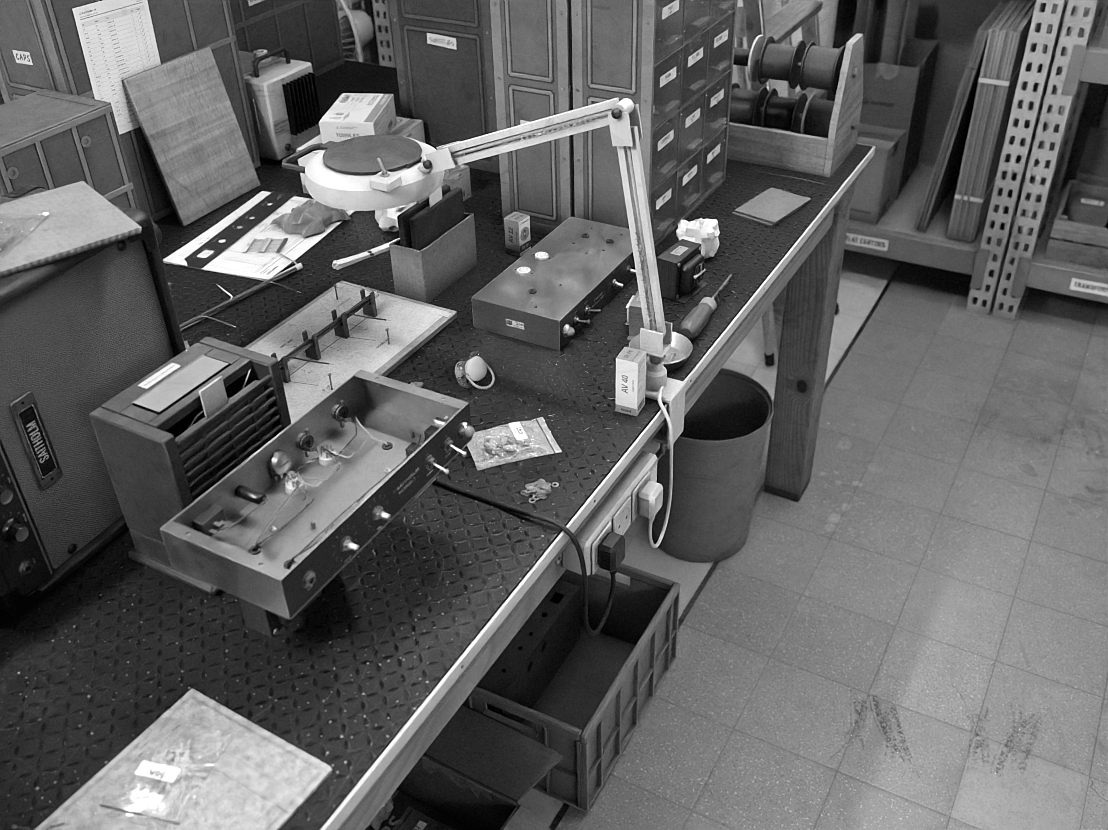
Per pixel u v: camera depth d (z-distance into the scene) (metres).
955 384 2.943
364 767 0.978
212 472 1.121
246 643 1.104
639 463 1.423
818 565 2.386
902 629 2.227
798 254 1.966
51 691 1.060
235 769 0.975
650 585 2.072
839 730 2.026
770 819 1.877
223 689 1.056
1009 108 3.065
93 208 1.147
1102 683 2.100
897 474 2.636
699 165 1.881
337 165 1.447
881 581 2.341
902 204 3.412
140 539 1.175
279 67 2.101
